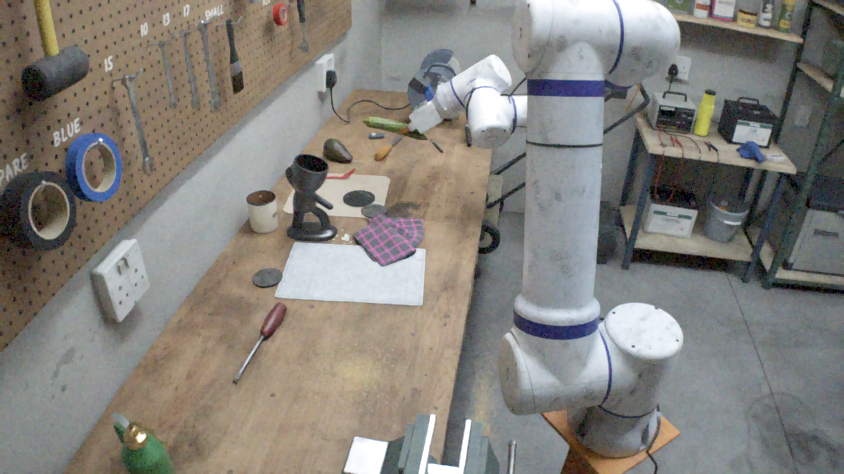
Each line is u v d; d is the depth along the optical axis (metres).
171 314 1.277
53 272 0.834
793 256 2.753
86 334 0.968
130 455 0.837
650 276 2.920
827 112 2.279
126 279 1.032
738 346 2.462
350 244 1.522
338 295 1.338
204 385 1.087
